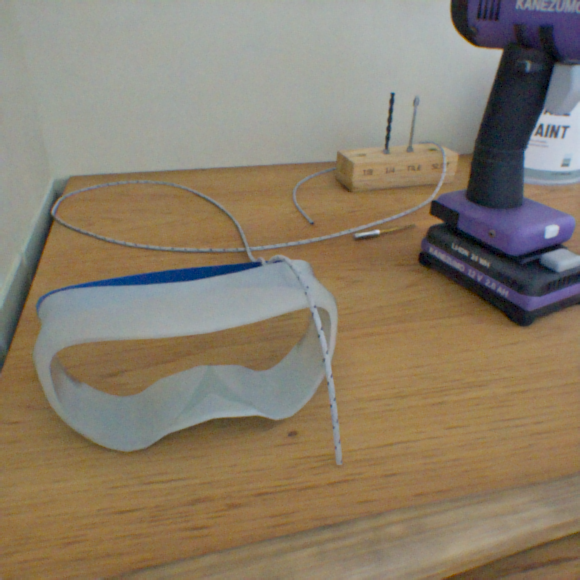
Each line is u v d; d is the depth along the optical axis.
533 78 0.331
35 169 0.537
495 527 0.201
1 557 0.210
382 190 0.587
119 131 0.602
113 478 0.244
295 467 0.251
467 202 0.387
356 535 0.194
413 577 0.189
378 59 0.630
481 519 0.202
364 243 0.467
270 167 0.652
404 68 0.643
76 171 0.613
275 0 0.572
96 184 0.588
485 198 0.378
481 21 0.337
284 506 0.232
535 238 0.353
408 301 0.383
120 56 0.564
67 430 0.269
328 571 0.183
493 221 0.363
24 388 0.296
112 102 0.585
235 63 0.594
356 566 0.185
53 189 0.595
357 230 0.491
